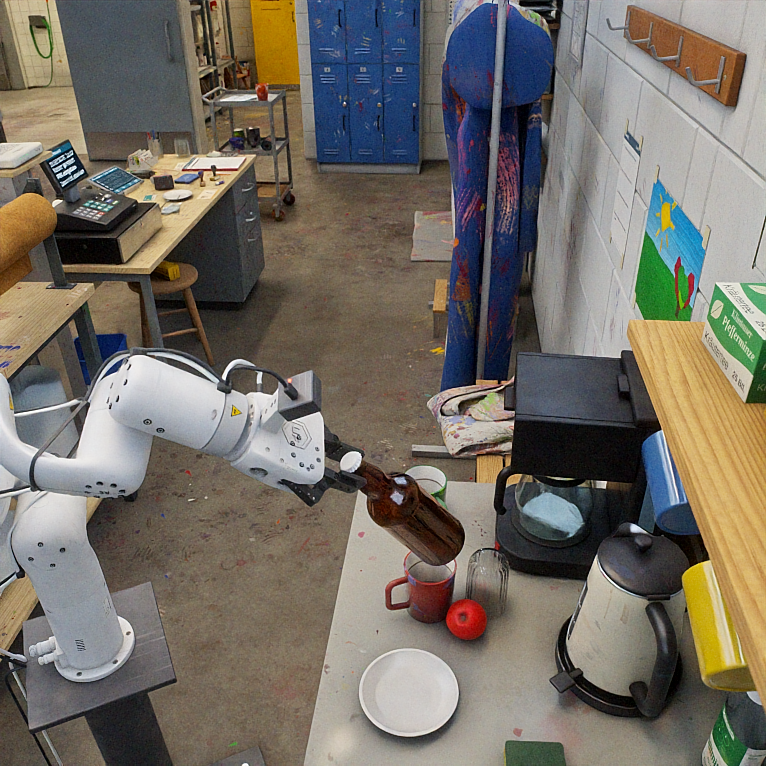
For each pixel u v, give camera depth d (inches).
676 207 56.10
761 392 27.23
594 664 38.11
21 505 38.47
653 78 64.21
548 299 133.37
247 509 104.75
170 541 99.36
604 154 85.63
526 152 91.11
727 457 24.74
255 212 161.33
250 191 156.68
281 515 103.59
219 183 139.23
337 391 131.15
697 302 50.62
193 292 157.76
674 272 56.10
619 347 74.42
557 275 122.55
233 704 78.01
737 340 28.13
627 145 73.51
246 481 110.09
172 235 116.47
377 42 223.64
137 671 43.37
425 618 43.61
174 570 94.79
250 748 73.09
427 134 255.09
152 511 104.58
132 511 104.61
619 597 35.61
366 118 236.68
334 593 91.23
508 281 102.11
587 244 95.17
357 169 247.82
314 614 88.43
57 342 102.18
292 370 137.61
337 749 37.10
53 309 83.46
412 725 37.75
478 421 88.58
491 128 87.07
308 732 75.14
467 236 97.04
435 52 240.08
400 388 131.70
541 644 42.47
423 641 42.81
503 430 86.07
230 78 367.36
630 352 45.36
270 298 164.62
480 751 36.88
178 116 256.83
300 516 103.37
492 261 100.19
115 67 249.47
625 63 76.48
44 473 28.61
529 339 146.59
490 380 100.50
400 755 36.77
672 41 56.01
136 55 246.62
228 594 91.26
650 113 65.06
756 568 20.40
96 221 105.42
